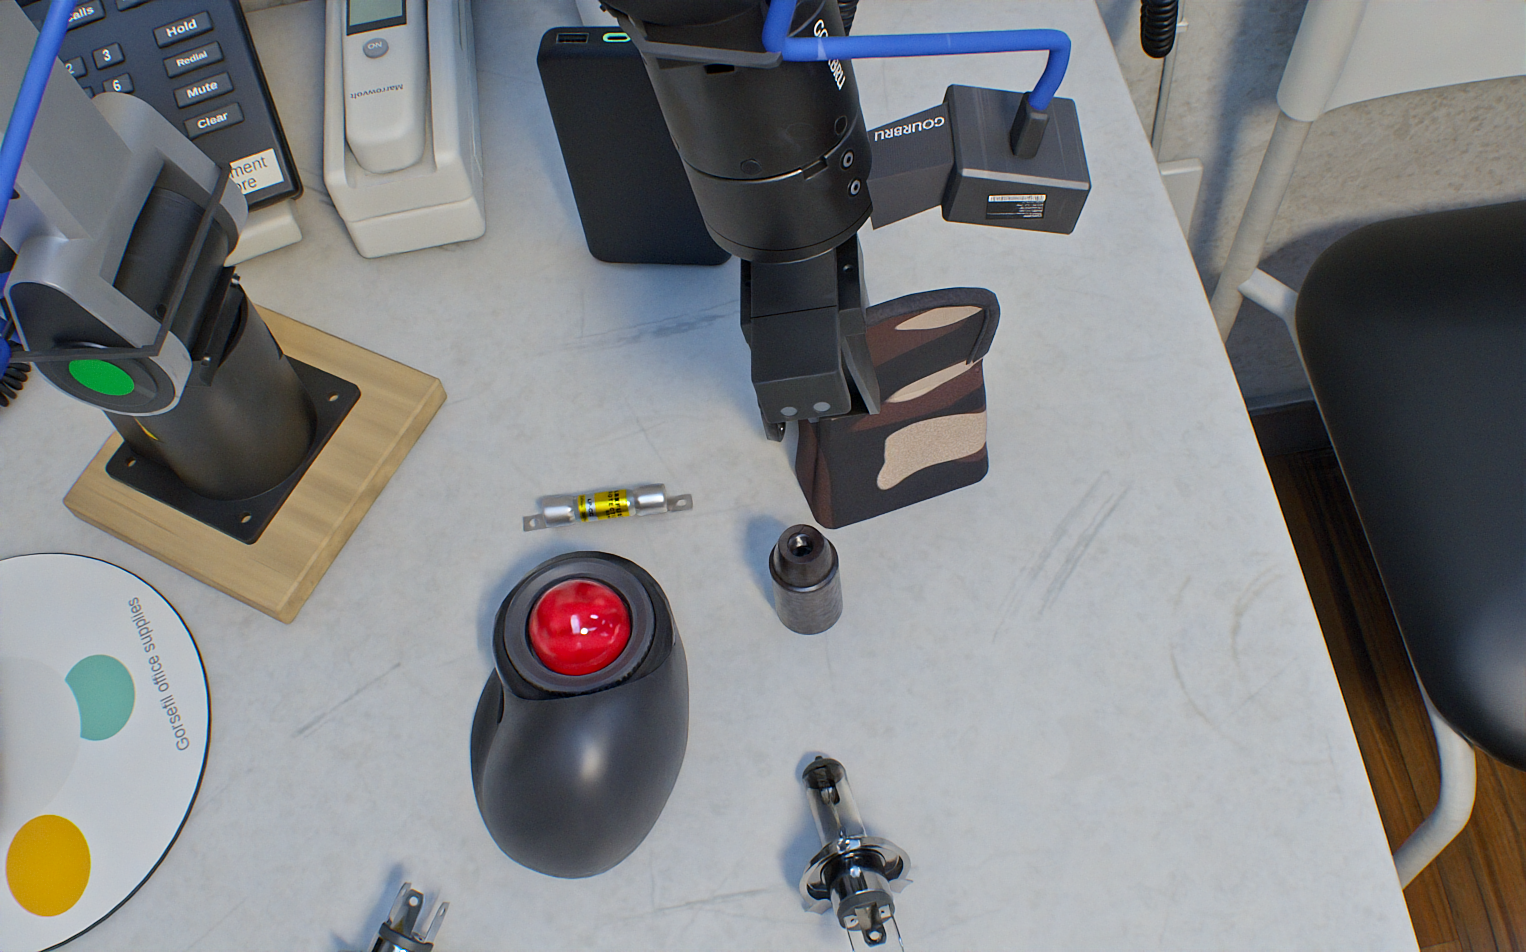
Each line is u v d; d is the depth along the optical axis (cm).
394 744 64.9
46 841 63.3
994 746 63.0
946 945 59.1
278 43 86.8
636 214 73.0
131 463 71.1
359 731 65.3
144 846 62.9
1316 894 58.8
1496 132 114.0
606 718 58.6
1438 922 127.1
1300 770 61.4
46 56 37.4
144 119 57.7
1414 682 138.3
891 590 66.8
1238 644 64.3
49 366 58.2
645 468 70.8
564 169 80.1
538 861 60.5
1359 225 122.2
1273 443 149.1
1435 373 98.7
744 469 70.4
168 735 65.4
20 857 63.0
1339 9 83.7
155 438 65.5
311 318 76.5
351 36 74.2
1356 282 104.4
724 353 73.6
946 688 64.4
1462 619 91.2
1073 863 60.3
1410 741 135.5
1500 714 89.2
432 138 74.1
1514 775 133.0
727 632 66.4
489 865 62.0
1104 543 67.2
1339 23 84.8
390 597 68.4
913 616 66.1
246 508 68.9
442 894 61.5
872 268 75.4
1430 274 103.1
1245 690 63.3
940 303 55.1
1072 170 47.6
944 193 48.5
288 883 62.1
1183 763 62.0
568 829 58.6
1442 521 94.2
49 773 64.9
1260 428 146.2
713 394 72.5
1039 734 63.1
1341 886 58.9
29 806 64.1
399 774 64.2
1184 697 63.4
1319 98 91.2
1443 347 99.4
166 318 57.1
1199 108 107.8
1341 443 100.9
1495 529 92.6
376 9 74.9
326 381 72.0
